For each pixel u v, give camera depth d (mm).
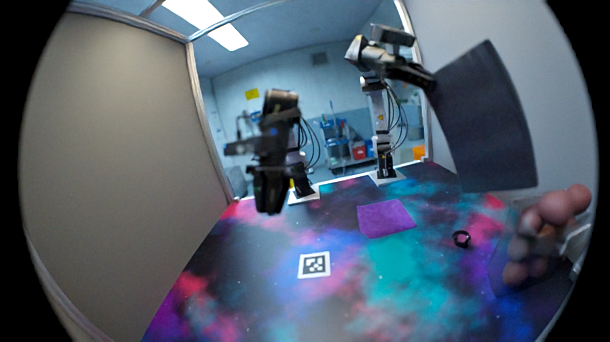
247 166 359
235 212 770
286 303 304
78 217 133
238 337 225
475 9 194
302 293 324
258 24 1685
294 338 222
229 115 3360
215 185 774
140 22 264
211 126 3038
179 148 562
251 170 338
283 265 418
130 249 264
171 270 380
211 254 500
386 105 2532
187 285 364
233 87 3166
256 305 305
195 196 612
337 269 369
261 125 312
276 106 315
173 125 537
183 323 238
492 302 130
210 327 241
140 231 318
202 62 2180
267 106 332
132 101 333
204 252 513
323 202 687
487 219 310
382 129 660
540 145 157
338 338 208
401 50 2890
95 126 203
